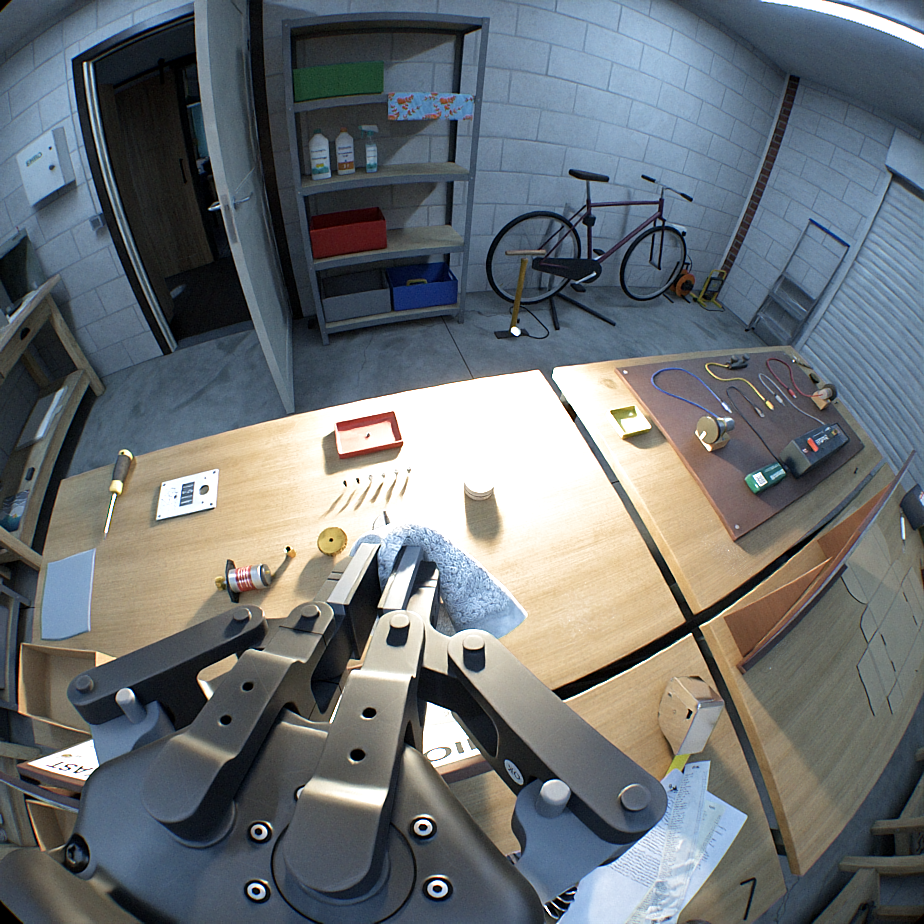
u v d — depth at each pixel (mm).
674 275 2505
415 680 68
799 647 452
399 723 52
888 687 355
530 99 1526
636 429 733
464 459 659
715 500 627
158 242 2469
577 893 240
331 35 962
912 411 1418
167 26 533
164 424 1649
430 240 1901
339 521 567
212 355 2013
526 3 994
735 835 266
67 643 347
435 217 2038
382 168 1586
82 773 99
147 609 428
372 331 2202
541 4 1002
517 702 62
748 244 2550
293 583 498
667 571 1378
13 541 817
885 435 1689
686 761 339
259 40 840
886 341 1526
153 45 978
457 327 2277
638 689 434
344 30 959
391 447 657
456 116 1276
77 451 1472
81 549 457
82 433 1554
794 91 1269
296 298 2140
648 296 2614
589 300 2675
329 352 2056
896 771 554
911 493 625
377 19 796
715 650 478
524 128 1680
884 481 725
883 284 1409
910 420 1443
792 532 602
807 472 685
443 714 235
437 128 1576
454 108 1240
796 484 668
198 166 3925
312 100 1055
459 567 130
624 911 215
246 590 465
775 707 392
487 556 552
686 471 680
